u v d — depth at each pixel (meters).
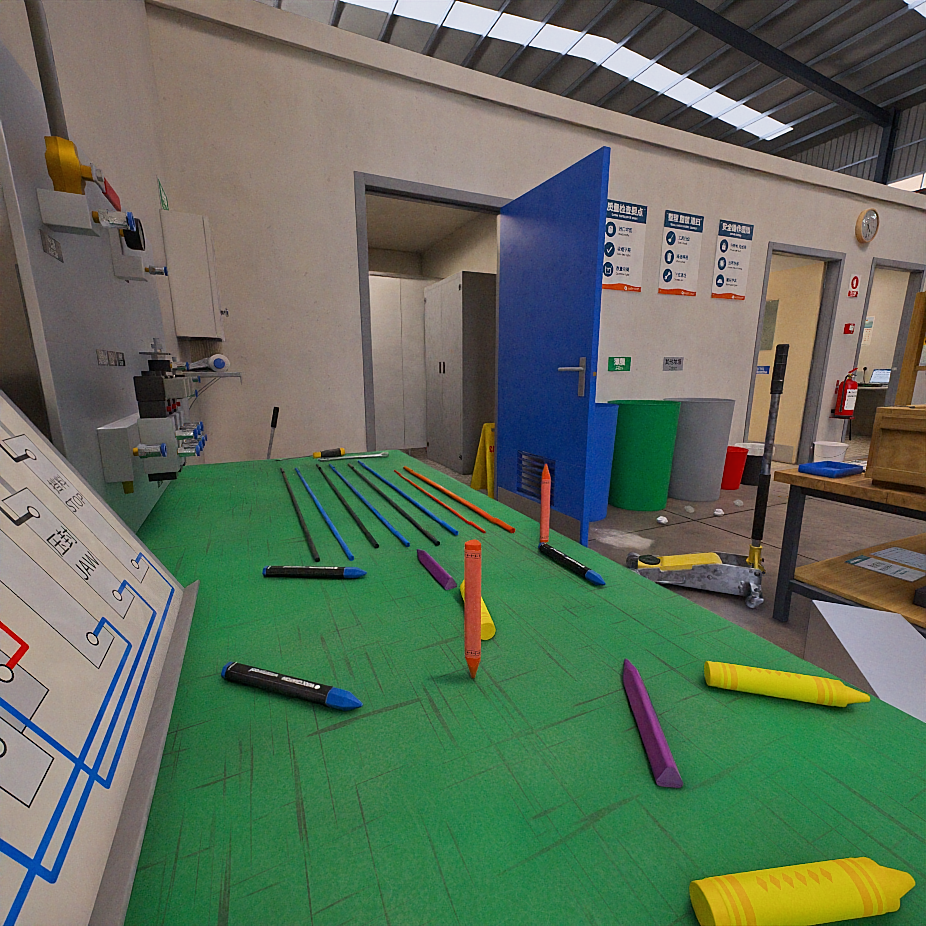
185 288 1.843
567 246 2.432
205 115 2.259
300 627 0.395
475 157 2.844
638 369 3.699
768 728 0.286
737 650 0.363
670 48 15.475
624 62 16.374
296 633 0.387
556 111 2.983
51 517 0.316
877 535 2.890
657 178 3.445
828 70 16.316
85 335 0.493
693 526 3.042
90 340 0.507
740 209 3.851
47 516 0.312
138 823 0.210
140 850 0.200
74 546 0.319
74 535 0.327
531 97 2.897
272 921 0.188
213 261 1.882
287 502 0.769
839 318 4.678
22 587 0.252
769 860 0.211
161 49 2.155
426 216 4.864
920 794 0.245
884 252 4.784
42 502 0.317
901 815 0.234
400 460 1.124
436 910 0.191
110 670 0.274
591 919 0.188
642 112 19.076
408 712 0.297
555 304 2.557
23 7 0.691
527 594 0.451
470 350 4.341
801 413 4.886
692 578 2.133
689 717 0.294
